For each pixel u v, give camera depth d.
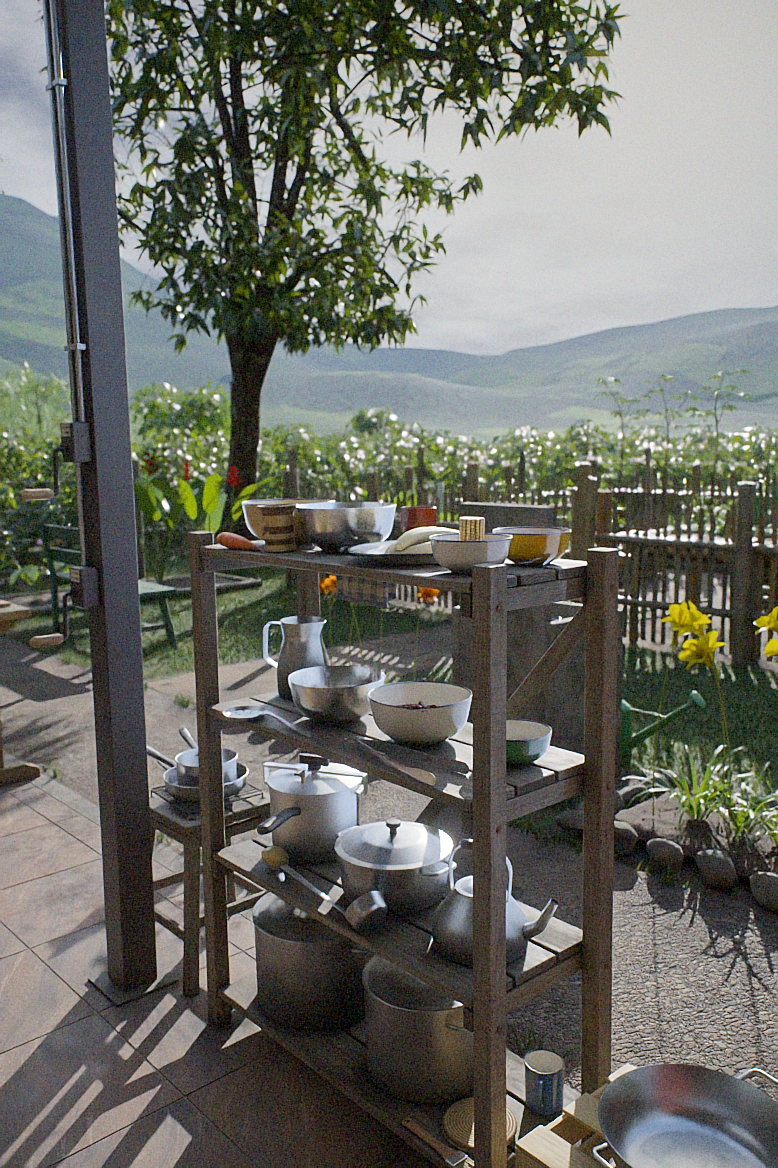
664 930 2.986
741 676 6.095
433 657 6.733
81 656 6.920
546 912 1.909
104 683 2.574
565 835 3.702
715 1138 1.735
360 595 2.362
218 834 2.460
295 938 2.295
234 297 8.775
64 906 3.202
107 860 2.677
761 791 4.051
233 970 2.795
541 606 3.955
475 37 7.214
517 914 1.943
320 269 8.014
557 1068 2.075
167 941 2.964
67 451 2.465
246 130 10.242
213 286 9.610
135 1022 2.558
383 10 6.744
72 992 2.704
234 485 9.977
